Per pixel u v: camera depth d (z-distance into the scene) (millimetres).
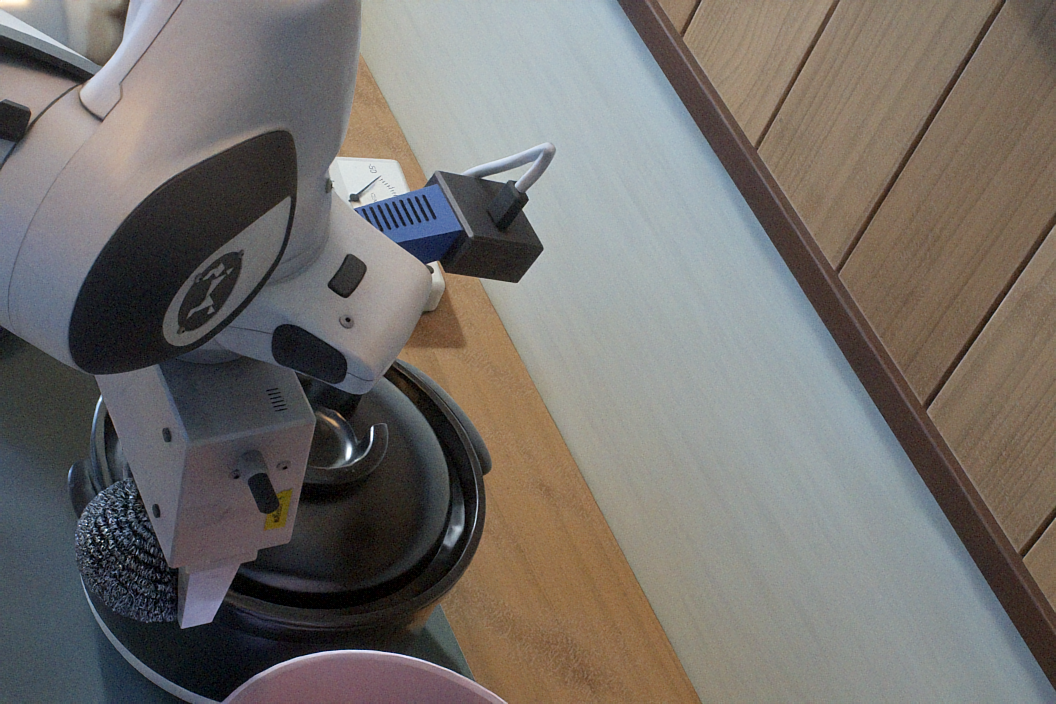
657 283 1372
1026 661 1103
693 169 1330
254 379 878
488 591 1355
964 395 1106
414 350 1484
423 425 1223
